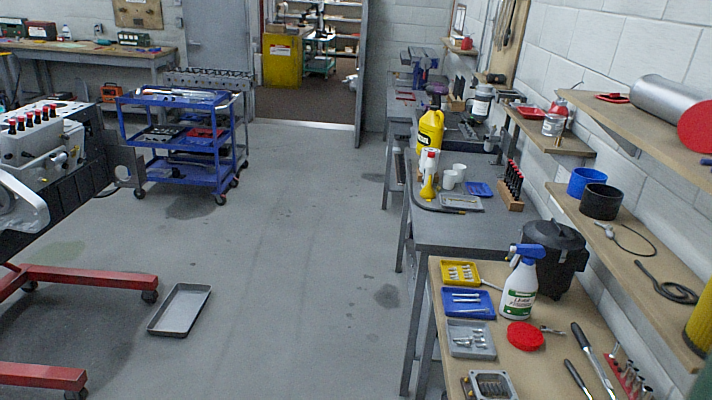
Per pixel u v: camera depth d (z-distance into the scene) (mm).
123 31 5655
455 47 3809
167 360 2328
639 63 1408
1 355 2287
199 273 3006
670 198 1213
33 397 2082
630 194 1398
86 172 2195
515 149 2413
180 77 3982
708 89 1107
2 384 2008
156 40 5682
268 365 2342
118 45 5531
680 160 854
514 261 1376
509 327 1379
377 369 2366
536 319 1458
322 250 3356
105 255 3120
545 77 2189
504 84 2792
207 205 3871
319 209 3941
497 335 1379
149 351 2374
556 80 2047
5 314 2548
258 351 2424
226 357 2372
